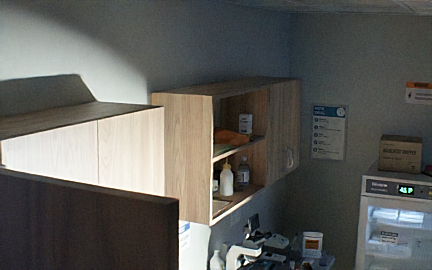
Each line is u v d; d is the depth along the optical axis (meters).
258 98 3.203
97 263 1.085
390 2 2.946
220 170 3.290
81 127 1.692
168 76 2.781
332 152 4.448
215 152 2.679
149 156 2.065
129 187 1.959
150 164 2.076
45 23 1.954
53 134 1.577
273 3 3.423
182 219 2.663
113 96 2.374
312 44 4.419
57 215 1.117
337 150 4.427
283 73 4.397
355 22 4.240
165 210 0.995
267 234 3.172
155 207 1.004
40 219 1.141
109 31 2.308
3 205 1.189
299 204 4.646
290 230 4.712
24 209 1.159
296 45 4.480
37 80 1.944
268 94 3.176
